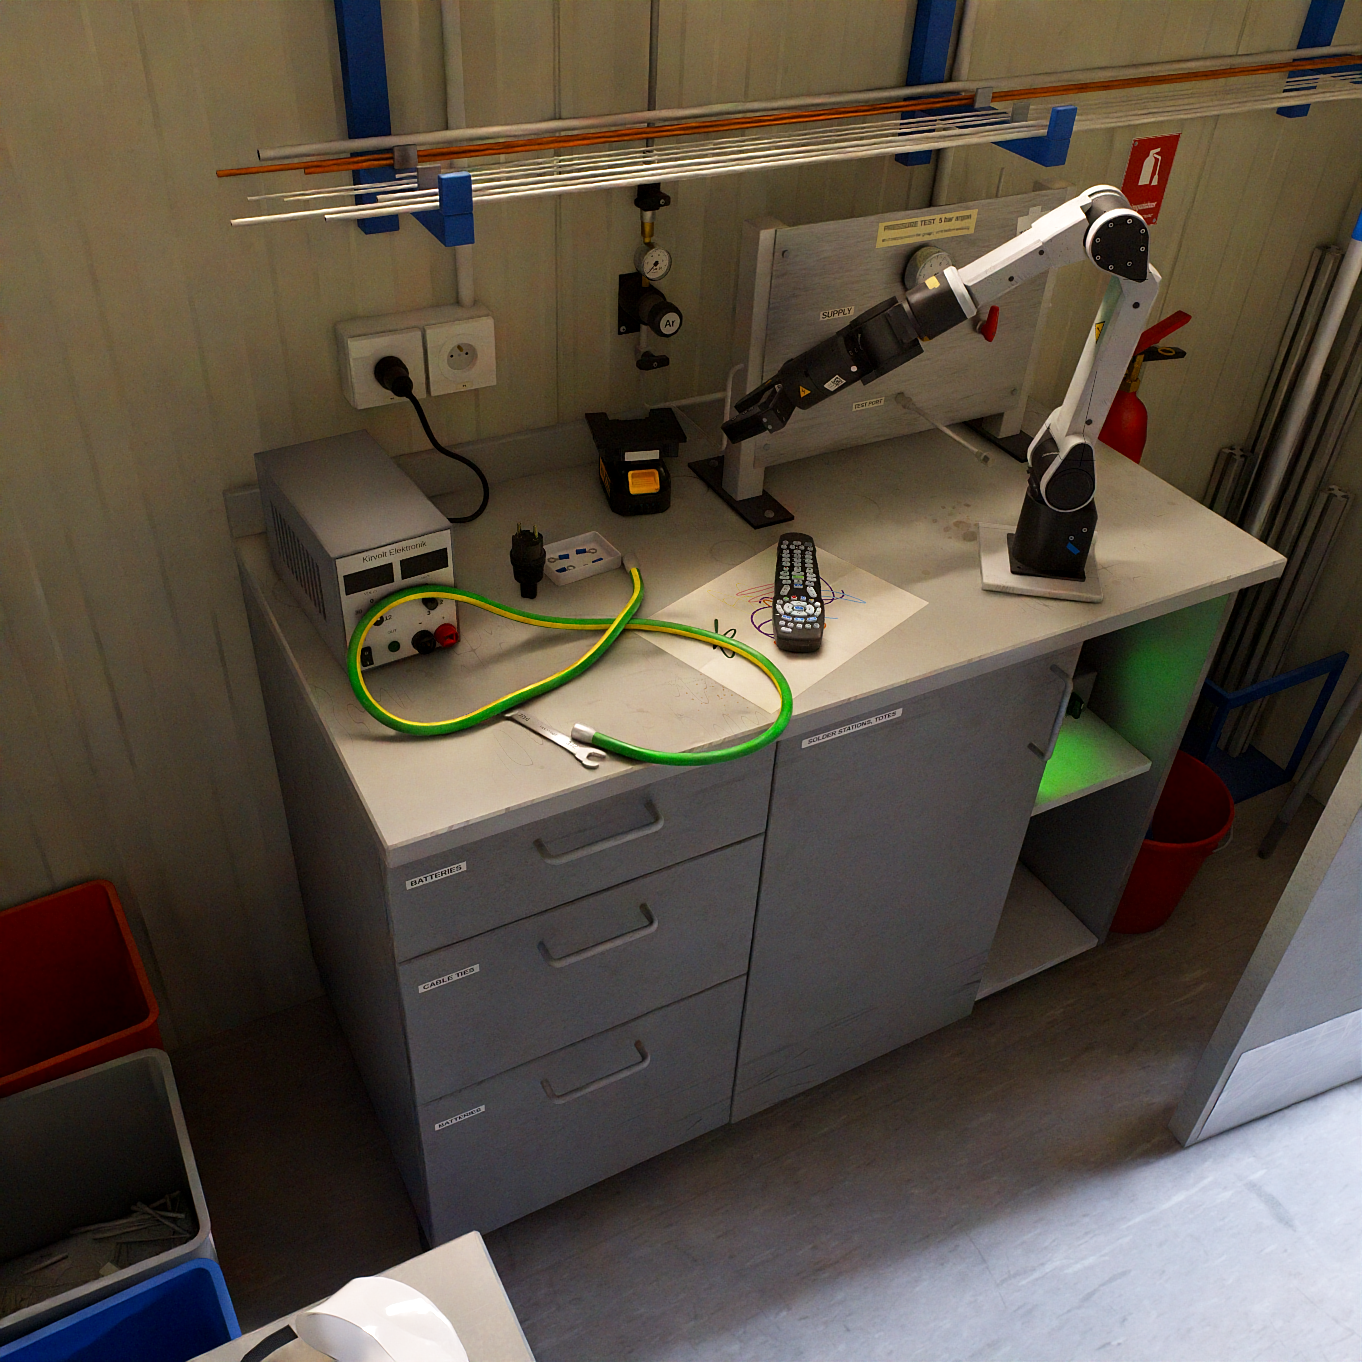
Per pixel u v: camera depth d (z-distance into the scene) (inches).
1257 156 81.90
